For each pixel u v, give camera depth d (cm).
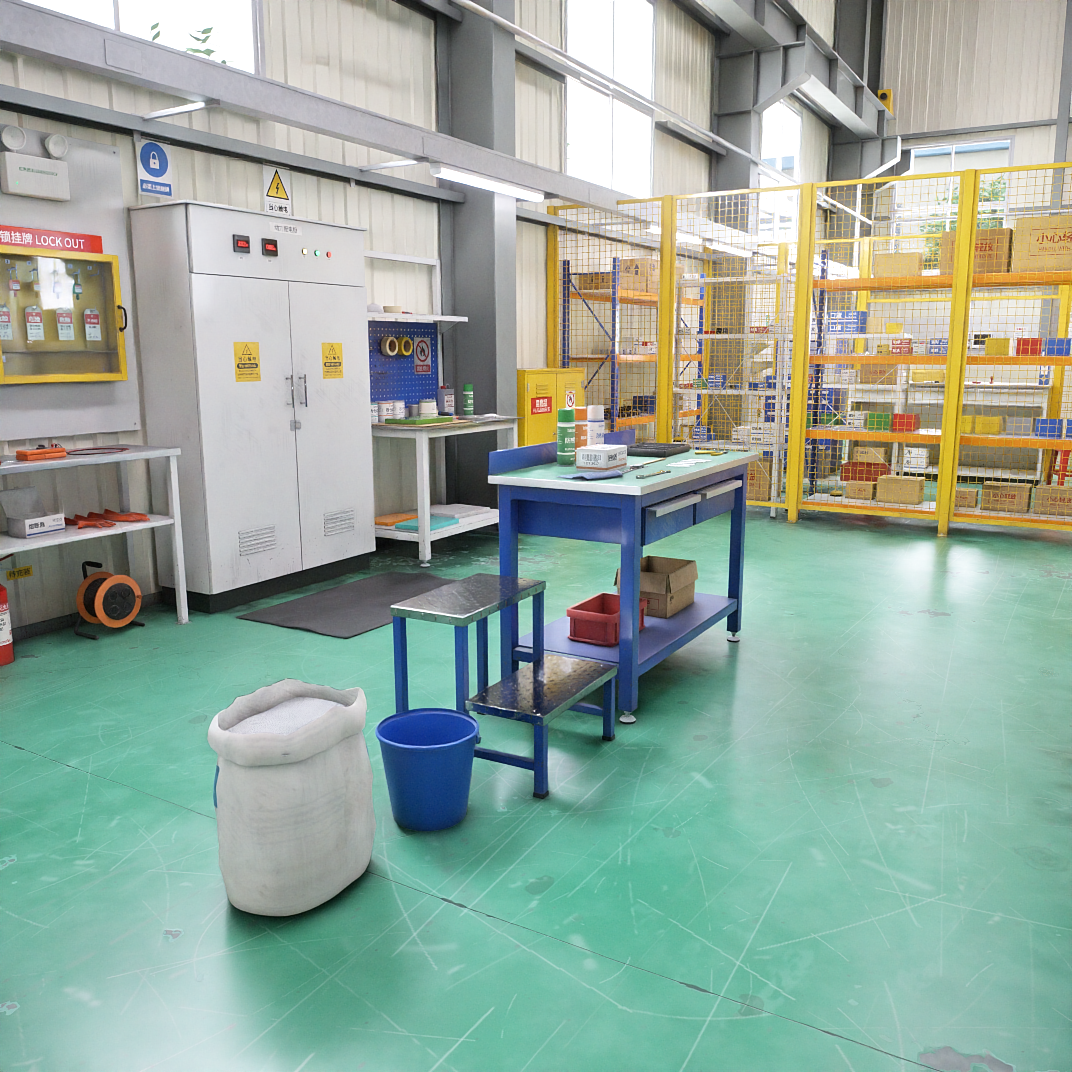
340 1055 170.0
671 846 242.7
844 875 228.7
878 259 674.8
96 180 426.8
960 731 315.4
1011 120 1454.8
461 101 634.2
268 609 467.0
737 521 403.8
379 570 553.0
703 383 750.1
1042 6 1407.3
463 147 561.8
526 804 265.7
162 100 455.8
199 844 243.9
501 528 335.7
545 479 319.5
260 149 489.5
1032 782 277.5
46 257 398.0
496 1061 168.6
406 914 213.4
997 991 186.2
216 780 209.3
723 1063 167.9
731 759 294.7
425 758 243.4
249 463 467.6
